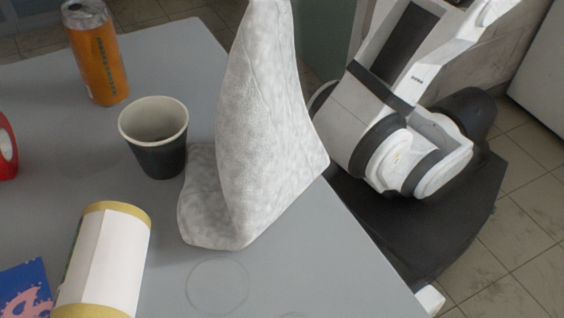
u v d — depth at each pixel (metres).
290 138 0.475
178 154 0.514
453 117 1.216
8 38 1.898
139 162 0.521
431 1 0.767
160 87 0.650
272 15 0.397
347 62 1.581
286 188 0.486
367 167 0.832
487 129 1.260
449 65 1.471
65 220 0.506
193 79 0.664
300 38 1.839
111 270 0.402
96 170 0.551
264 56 0.408
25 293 0.450
